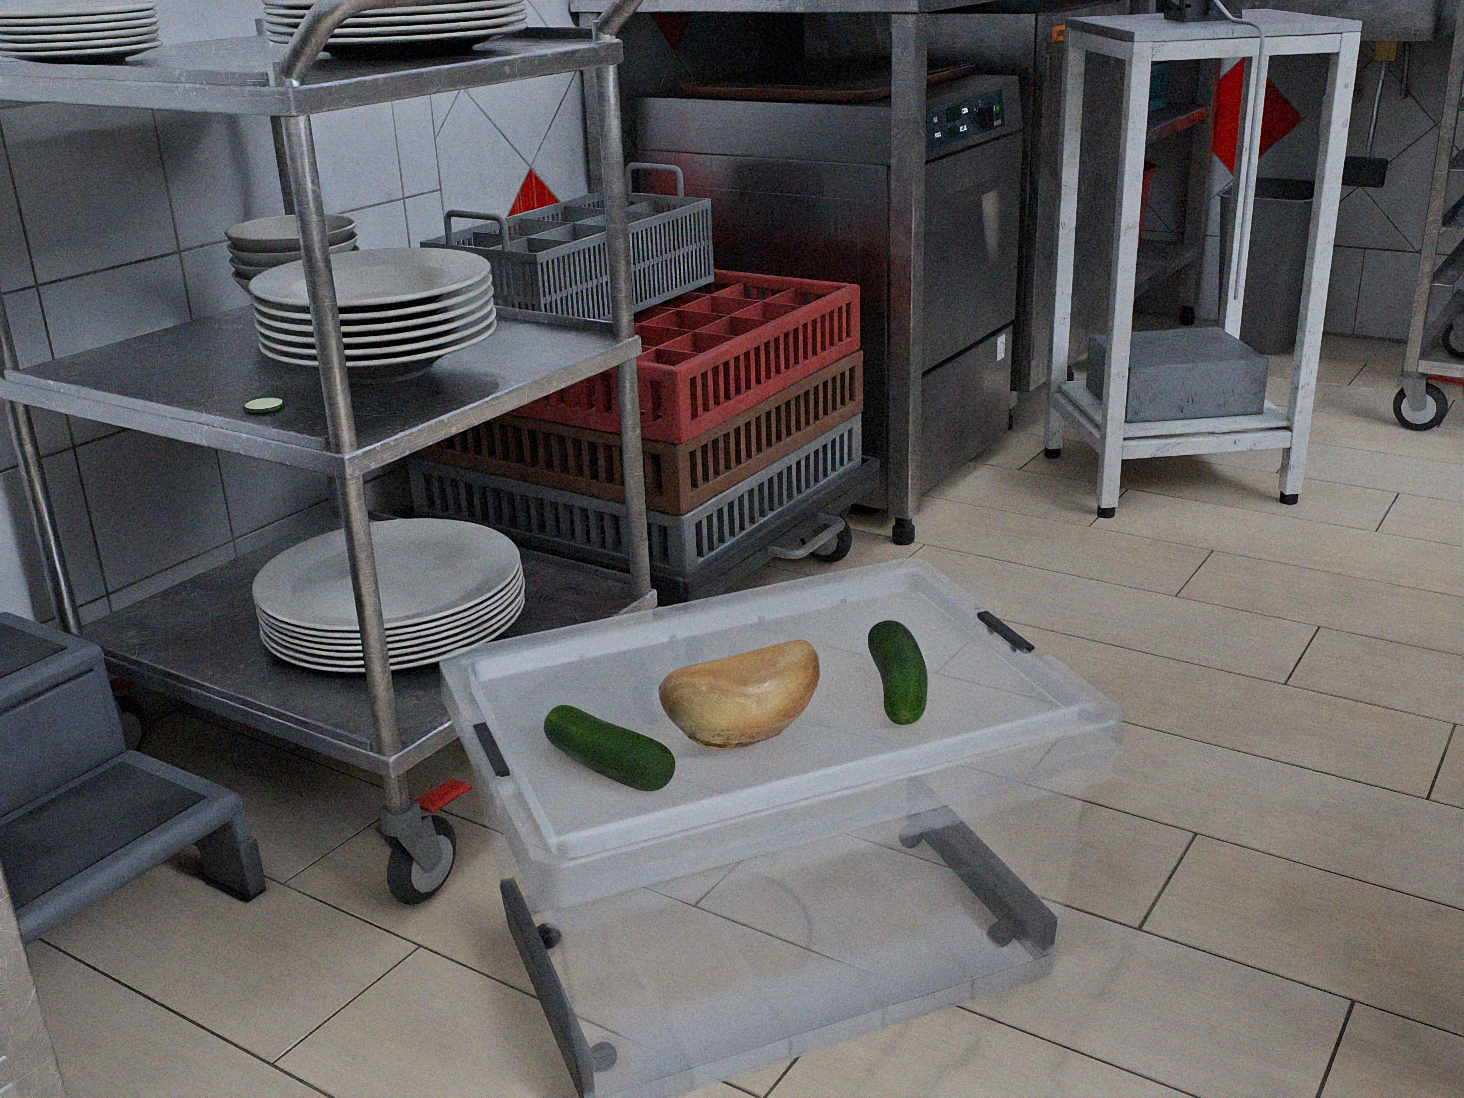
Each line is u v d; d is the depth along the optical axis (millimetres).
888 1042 1379
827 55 2835
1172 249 3529
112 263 1804
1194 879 1591
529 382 1566
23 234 1700
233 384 1590
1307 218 3236
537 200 2442
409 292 1631
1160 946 1492
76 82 1381
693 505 1937
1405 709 1905
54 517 1727
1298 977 1442
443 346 1622
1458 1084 1306
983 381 2695
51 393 1593
